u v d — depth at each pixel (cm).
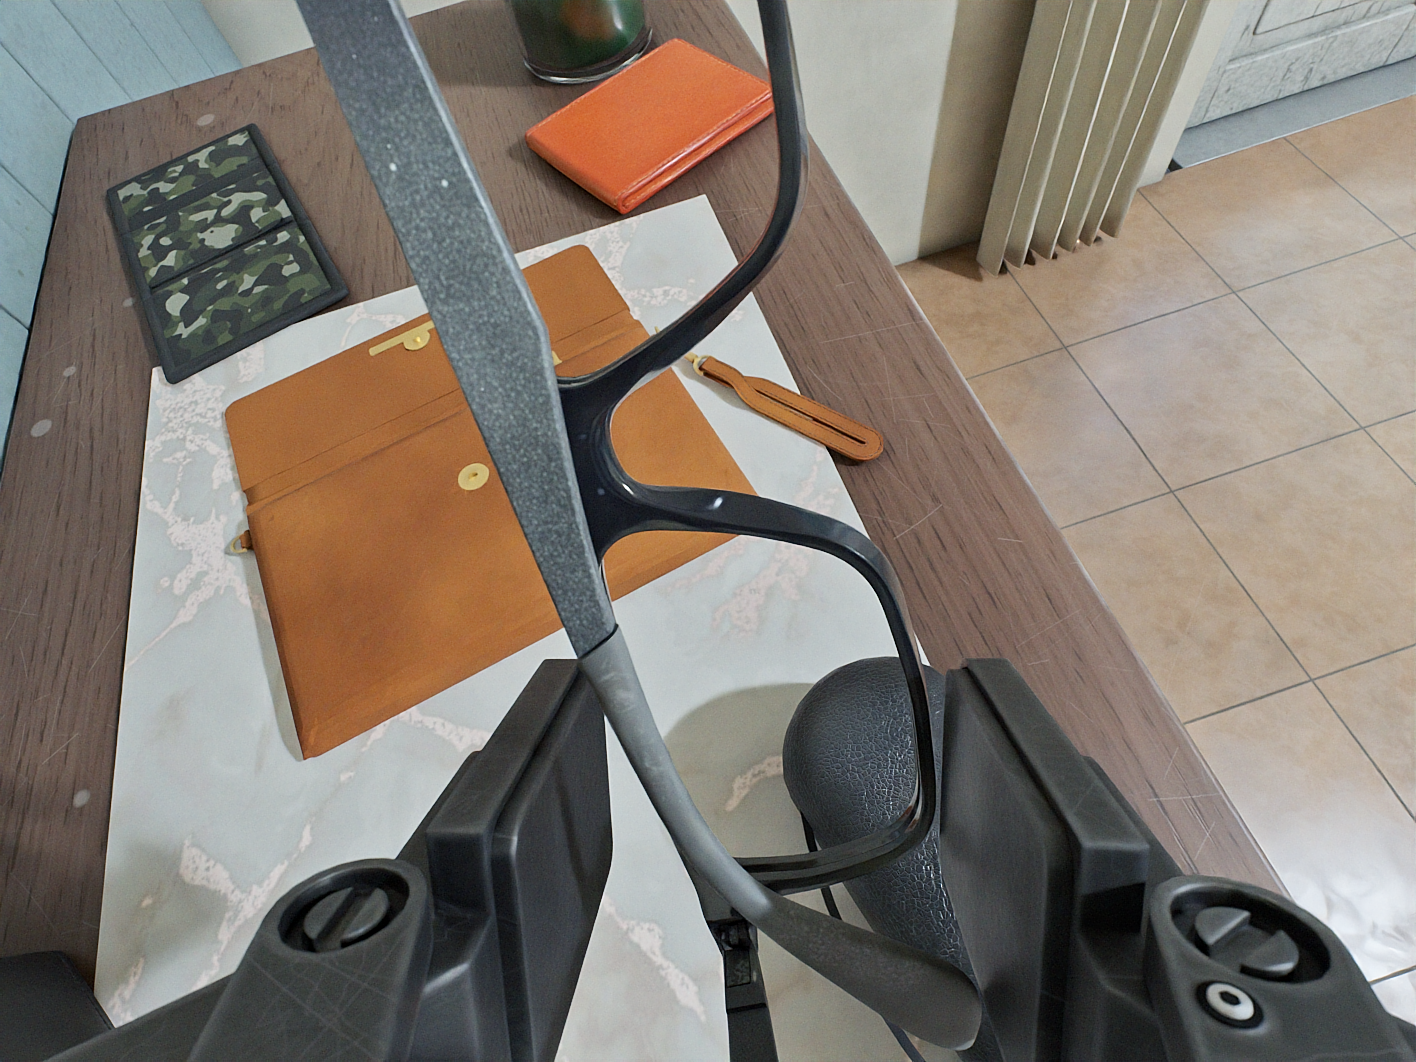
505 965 7.0
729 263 36.2
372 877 6.6
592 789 9.7
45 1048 21.2
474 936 6.5
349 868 6.6
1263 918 5.9
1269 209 138.0
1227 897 6.0
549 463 6.4
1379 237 131.8
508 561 28.3
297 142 46.4
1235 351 124.5
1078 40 102.2
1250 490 112.7
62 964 24.2
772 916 8.0
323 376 35.7
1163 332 128.2
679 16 47.6
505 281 5.9
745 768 25.0
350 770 26.7
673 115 40.7
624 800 25.0
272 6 83.7
